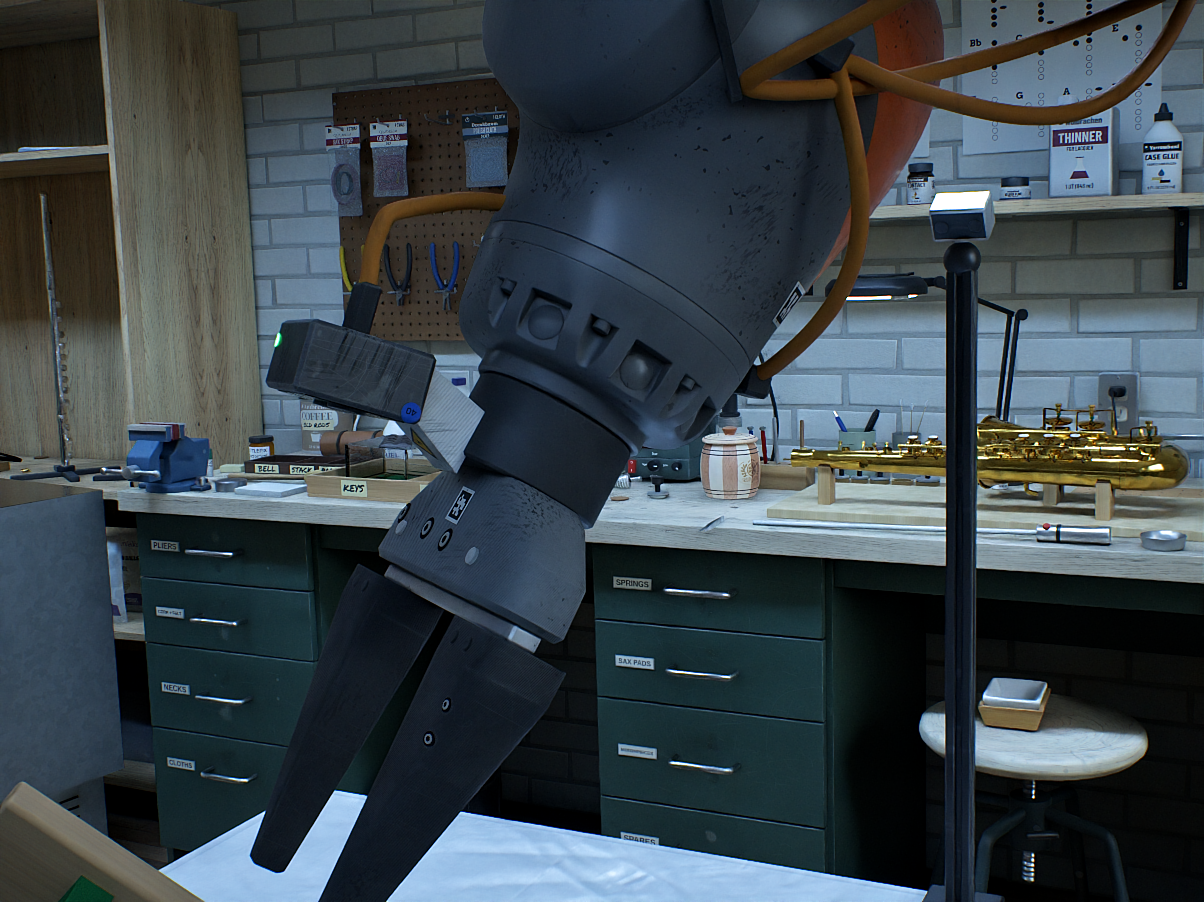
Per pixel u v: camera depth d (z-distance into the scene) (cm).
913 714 282.9
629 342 44.6
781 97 43.3
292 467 299.2
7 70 378.9
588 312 44.5
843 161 46.2
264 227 352.1
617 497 259.7
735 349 46.8
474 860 127.9
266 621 278.8
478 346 48.7
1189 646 267.1
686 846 244.5
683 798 243.6
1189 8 49.5
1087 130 255.3
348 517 263.0
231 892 122.9
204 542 283.1
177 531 285.8
